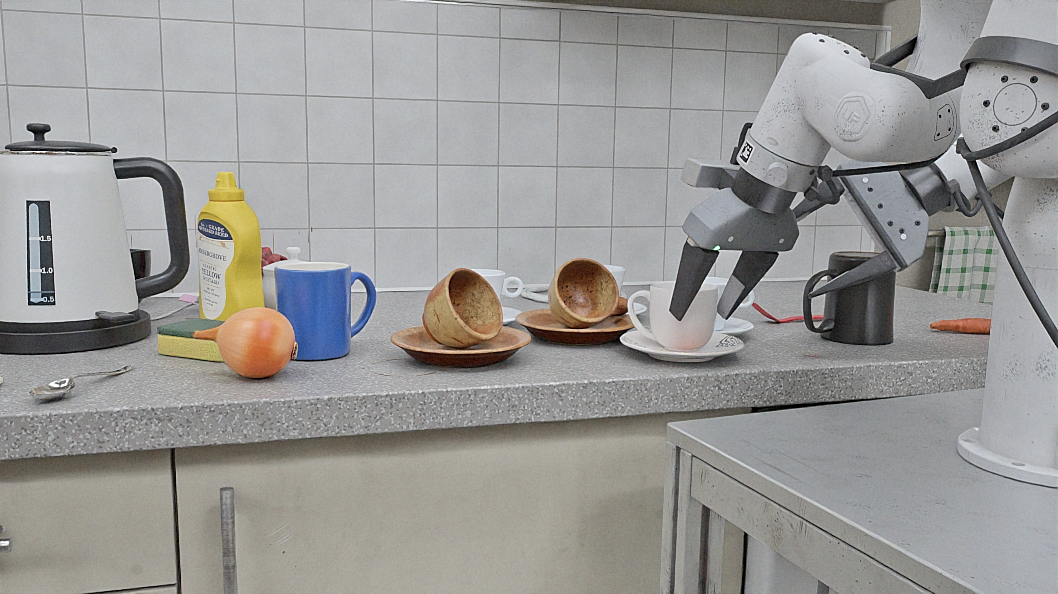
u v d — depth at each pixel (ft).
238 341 2.671
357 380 2.776
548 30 4.651
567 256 4.878
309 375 2.829
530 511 2.986
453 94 4.562
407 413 2.674
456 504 2.906
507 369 2.954
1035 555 1.713
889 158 2.471
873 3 5.207
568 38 4.688
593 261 3.498
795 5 5.066
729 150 5.057
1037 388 2.115
